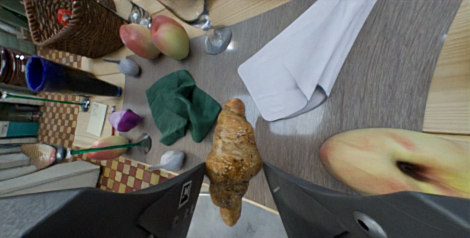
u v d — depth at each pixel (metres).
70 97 2.755
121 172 1.845
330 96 0.185
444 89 0.152
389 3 0.173
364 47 0.176
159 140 0.325
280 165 0.208
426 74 0.156
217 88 0.276
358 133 0.134
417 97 0.156
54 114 3.016
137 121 0.368
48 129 3.077
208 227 0.333
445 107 0.151
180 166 0.288
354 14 0.145
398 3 0.171
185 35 0.283
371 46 0.174
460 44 0.153
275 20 0.228
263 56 0.218
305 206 0.066
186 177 0.088
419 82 0.157
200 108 0.290
